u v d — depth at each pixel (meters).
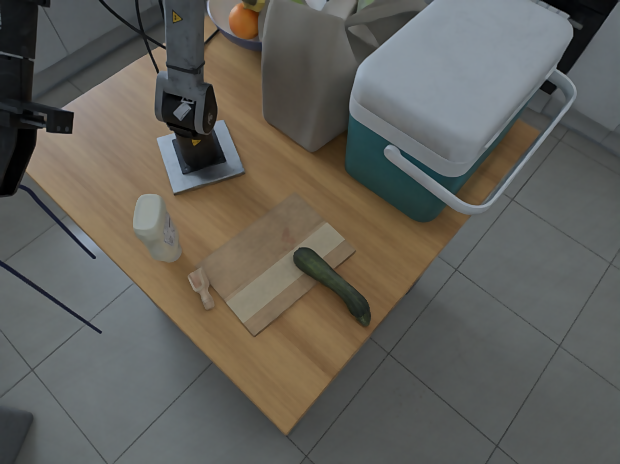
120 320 1.647
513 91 0.646
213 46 1.043
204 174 0.859
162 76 0.730
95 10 2.045
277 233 0.807
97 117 0.935
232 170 0.865
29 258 1.759
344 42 0.739
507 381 1.565
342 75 0.760
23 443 1.450
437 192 0.693
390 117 0.669
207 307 0.729
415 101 0.634
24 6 0.373
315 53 0.740
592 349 1.623
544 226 1.863
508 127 0.827
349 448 1.458
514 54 0.683
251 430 1.478
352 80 0.773
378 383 1.556
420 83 0.651
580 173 1.994
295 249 0.793
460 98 0.638
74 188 0.851
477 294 1.717
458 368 1.584
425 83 0.651
